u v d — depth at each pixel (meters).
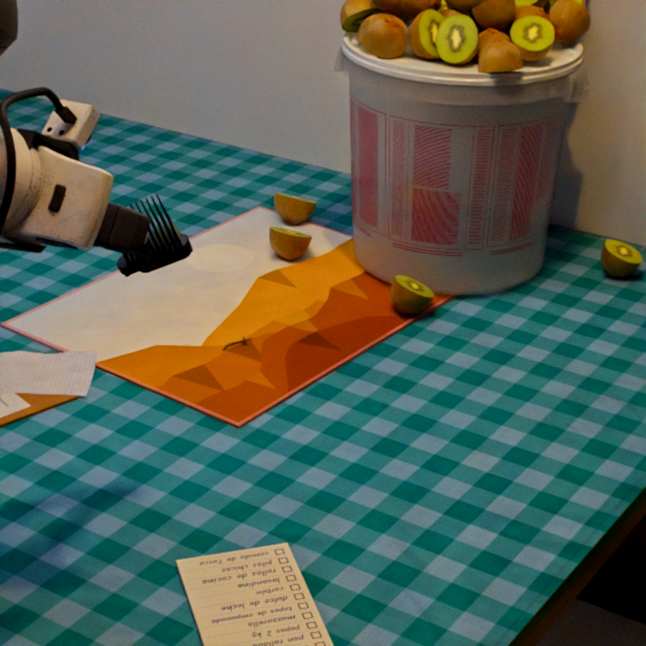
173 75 2.377
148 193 2.182
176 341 1.759
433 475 1.512
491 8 1.782
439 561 1.381
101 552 1.390
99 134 2.405
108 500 1.467
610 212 2.033
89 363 1.709
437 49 1.778
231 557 1.374
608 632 2.179
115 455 1.541
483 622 1.302
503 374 1.702
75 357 1.722
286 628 1.283
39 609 1.313
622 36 1.928
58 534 1.415
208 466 1.524
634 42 1.922
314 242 2.019
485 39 1.783
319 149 2.270
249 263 1.957
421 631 1.290
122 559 1.380
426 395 1.657
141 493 1.478
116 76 2.446
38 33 2.508
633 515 1.523
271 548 1.387
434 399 1.649
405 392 1.663
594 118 1.994
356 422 1.604
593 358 1.738
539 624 1.362
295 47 2.223
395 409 1.629
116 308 1.836
